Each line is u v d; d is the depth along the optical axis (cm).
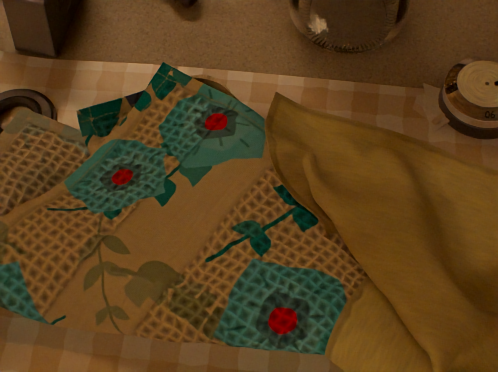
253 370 56.3
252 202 58.6
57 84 66.6
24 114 64.1
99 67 67.3
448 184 62.1
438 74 66.7
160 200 59.0
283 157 60.3
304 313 54.8
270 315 54.9
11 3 64.5
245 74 66.8
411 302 54.6
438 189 61.9
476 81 63.8
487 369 55.9
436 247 57.0
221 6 70.0
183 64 67.4
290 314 54.8
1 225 58.2
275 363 56.5
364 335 54.2
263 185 59.3
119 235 57.6
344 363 54.4
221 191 59.0
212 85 64.9
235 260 56.9
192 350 56.9
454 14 69.3
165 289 56.1
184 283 56.4
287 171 60.2
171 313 55.5
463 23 68.9
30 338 57.4
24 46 67.4
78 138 63.8
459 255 59.0
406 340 54.4
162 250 57.4
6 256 57.1
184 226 58.2
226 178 59.5
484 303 57.8
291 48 68.0
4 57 67.5
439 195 61.7
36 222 58.3
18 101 65.2
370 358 53.9
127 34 68.8
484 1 69.9
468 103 63.0
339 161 62.1
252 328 54.9
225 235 57.7
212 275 56.6
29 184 60.6
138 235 57.7
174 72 64.5
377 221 57.4
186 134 62.2
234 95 66.0
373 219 57.5
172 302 55.7
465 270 58.4
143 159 61.6
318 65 67.2
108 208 59.0
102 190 60.4
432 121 64.1
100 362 56.6
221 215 58.2
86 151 63.4
